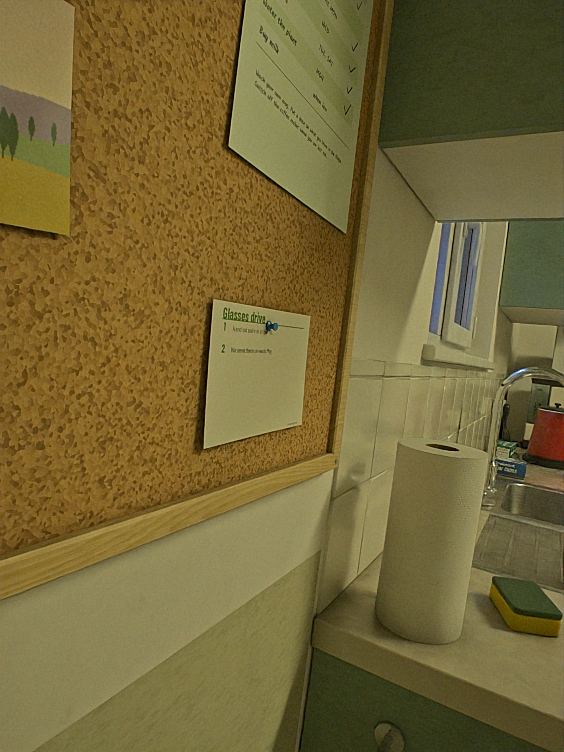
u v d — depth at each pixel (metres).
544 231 1.735
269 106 0.354
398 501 0.584
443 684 0.508
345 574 0.661
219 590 0.402
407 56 0.545
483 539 0.942
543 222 1.737
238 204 0.342
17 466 0.222
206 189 0.310
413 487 0.566
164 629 0.345
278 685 0.530
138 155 0.259
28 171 0.205
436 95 0.529
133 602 0.314
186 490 0.333
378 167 0.587
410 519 0.566
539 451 1.785
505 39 0.492
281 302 0.411
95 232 0.243
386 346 0.703
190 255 0.306
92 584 0.282
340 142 0.464
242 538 0.423
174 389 0.309
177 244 0.294
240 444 0.384
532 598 0.633
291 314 0.421
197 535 0.365
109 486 0.272
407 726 0.537
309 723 0.601
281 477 0.435
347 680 0.576
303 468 0.473
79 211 0.233
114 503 0.277
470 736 0.502
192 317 0.315
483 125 0.503
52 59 0.208
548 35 0.471
